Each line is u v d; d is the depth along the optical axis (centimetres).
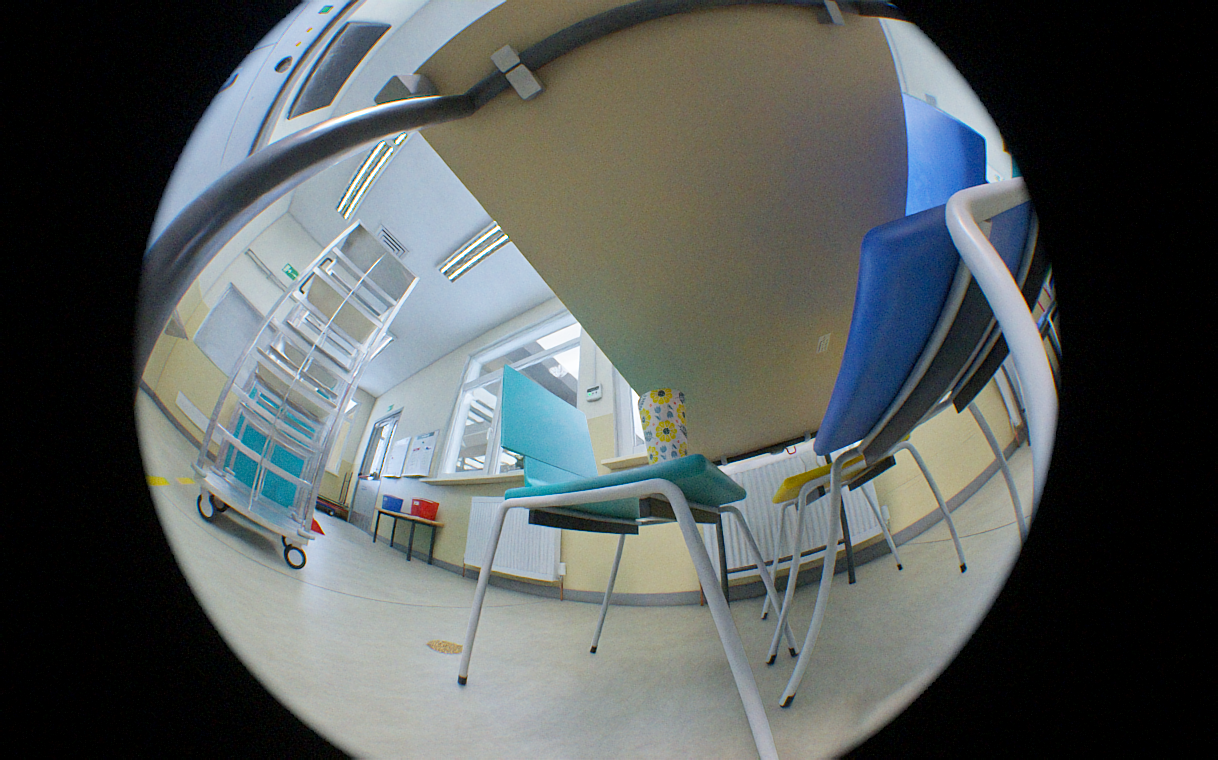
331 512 318.1
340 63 58.1
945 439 65.2
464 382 354.6
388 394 514.3
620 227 36.0
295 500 86.8
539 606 110.7
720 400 73.4
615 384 222.6
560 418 86.4
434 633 46.9
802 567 87.3
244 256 126.1
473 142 25.4
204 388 73.7
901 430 17.1
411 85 14.8
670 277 42.6
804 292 42.9
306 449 80.9
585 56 18.0
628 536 143.9
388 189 208.7
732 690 22.2
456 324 374.9
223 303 106.1
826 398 75.7
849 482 65.4
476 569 174.5
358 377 92.5
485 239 272.5
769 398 73.6
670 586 115.3
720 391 69.7
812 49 11.1
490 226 254.7
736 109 21.5
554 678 34.9
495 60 15.7
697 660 40.0
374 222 235.4
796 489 55.8
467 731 10.7
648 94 21.6
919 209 24.4
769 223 33.4
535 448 67.9
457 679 25.2
